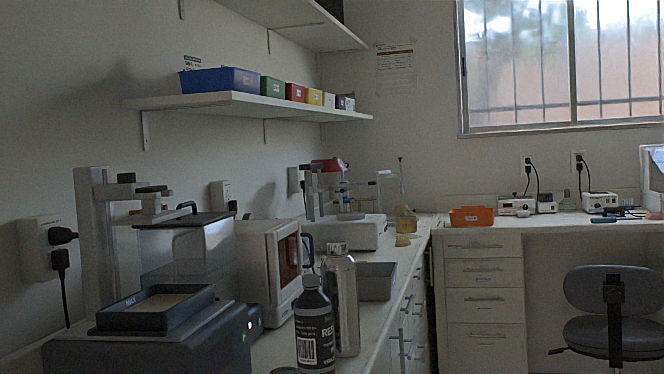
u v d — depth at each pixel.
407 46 3.164
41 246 1.045
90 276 0.952
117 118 1.364
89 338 0.880
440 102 3.149
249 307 1.251
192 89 1.429
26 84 1.088
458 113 3.133
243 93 1.386
